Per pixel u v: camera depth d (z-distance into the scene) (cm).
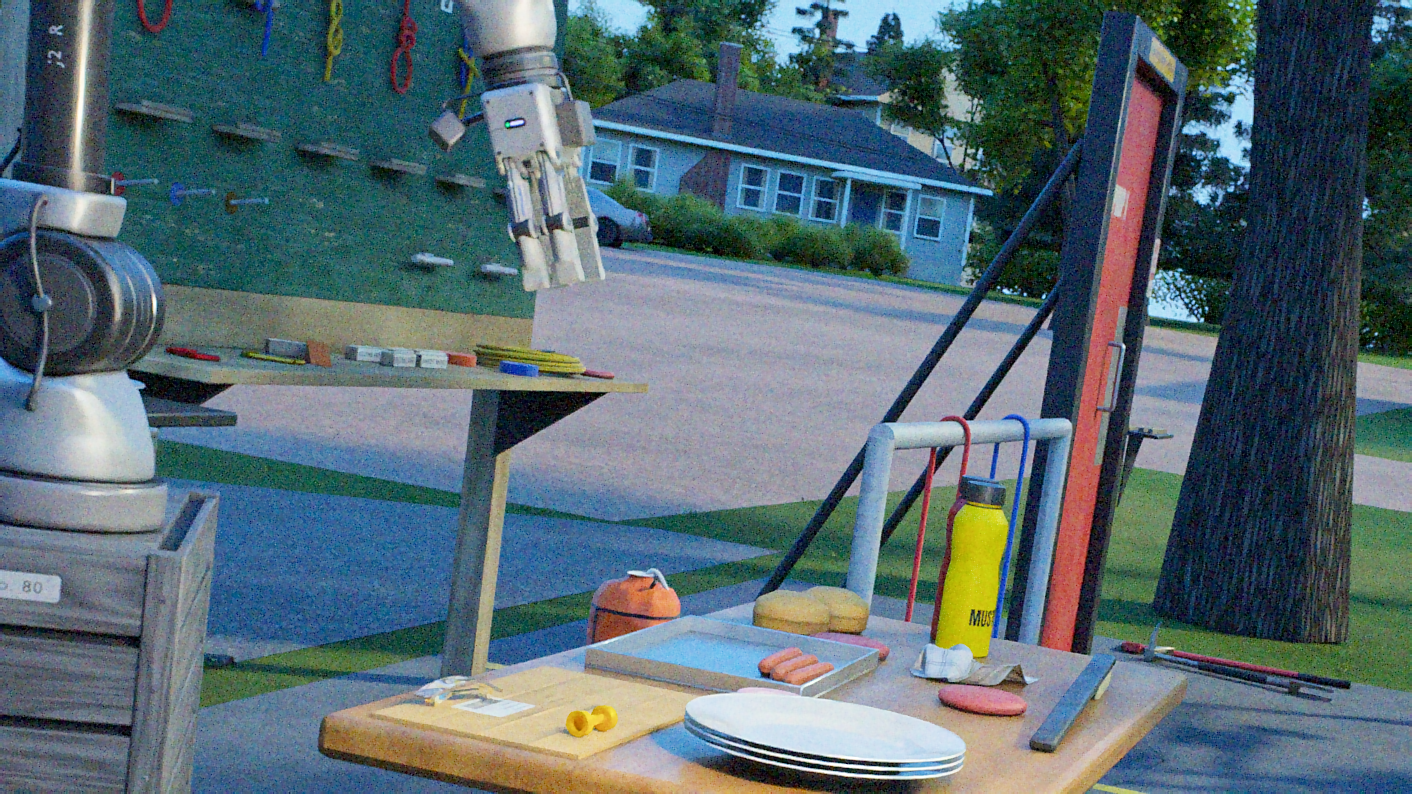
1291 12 922.2
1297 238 938.6
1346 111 931.1
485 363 523.9
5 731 183.3
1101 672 256.7
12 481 187.3
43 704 183.6
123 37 390.4
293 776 461.5
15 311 187.4
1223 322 964.5
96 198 188.6
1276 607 951.7
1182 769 619.6
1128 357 756.7
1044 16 4752.5
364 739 188.3
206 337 430.4
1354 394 962.0
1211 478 958.7
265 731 498.2
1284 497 947.3
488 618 582.0
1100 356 719.8
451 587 576.4
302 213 455.3
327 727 189.1
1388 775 660.4
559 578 808.7
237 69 424.6
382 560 786.3
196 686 229.0
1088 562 769.2
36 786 184.8
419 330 512.3
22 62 375.5
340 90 461.1
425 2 488.3
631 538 965.4
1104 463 763.4
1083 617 772.1
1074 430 671.3
